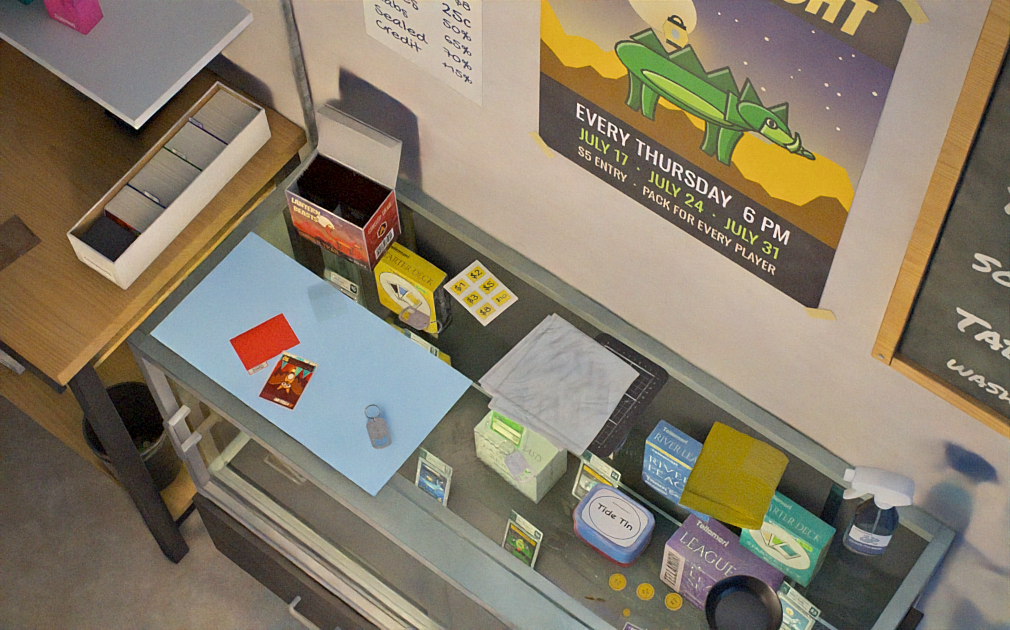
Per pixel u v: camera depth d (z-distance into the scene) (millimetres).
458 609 2829
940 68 1621
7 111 2774
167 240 2620
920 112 1690
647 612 2818
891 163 1784
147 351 2482
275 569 2967
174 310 2506
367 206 2454
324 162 2501
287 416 2409
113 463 2925
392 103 2462
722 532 2714
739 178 1995
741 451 2350
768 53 1777
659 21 1864
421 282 2670
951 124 1641
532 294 2592
